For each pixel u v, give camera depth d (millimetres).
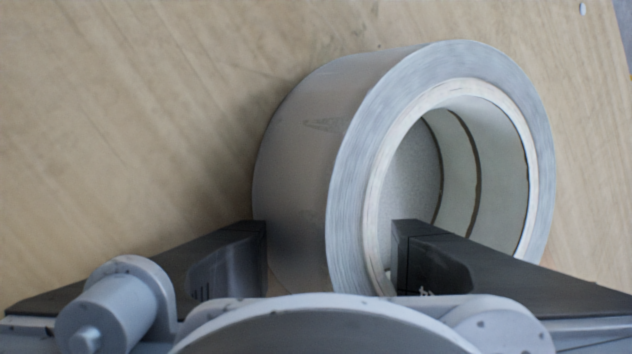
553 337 75
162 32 145
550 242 274
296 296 55
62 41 131
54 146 133
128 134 144
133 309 70
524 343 55
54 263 137
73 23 132
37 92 129
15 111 127
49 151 133
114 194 144
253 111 165
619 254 328
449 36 210
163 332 78
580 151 281
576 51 266
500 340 56
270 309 52
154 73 146
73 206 138
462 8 212
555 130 263
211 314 61
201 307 62
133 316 69
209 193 160
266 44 164
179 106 151
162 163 151
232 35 158
